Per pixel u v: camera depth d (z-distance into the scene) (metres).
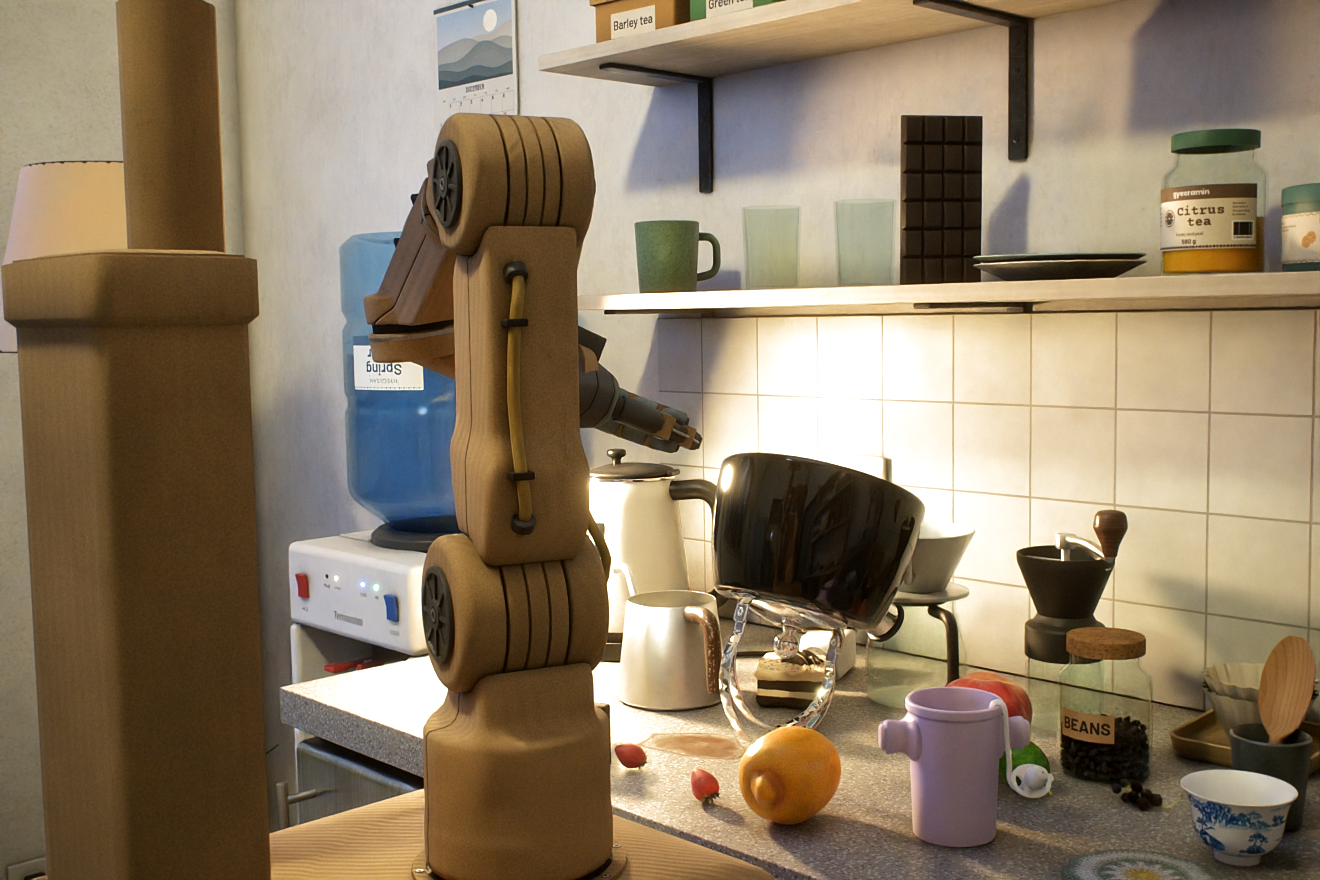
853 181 1.699
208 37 0.773
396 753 1.409
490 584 0.744
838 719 1.414
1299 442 1.331
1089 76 1.468
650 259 1.742
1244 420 1.367
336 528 2.618
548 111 2.096
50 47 2.517
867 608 1.281
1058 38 1.491
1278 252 1.342
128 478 0.582
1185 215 1.240
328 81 2.526
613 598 1.670
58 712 0.632
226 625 0.615
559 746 0.752
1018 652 1.569
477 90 2.208
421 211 0.818
